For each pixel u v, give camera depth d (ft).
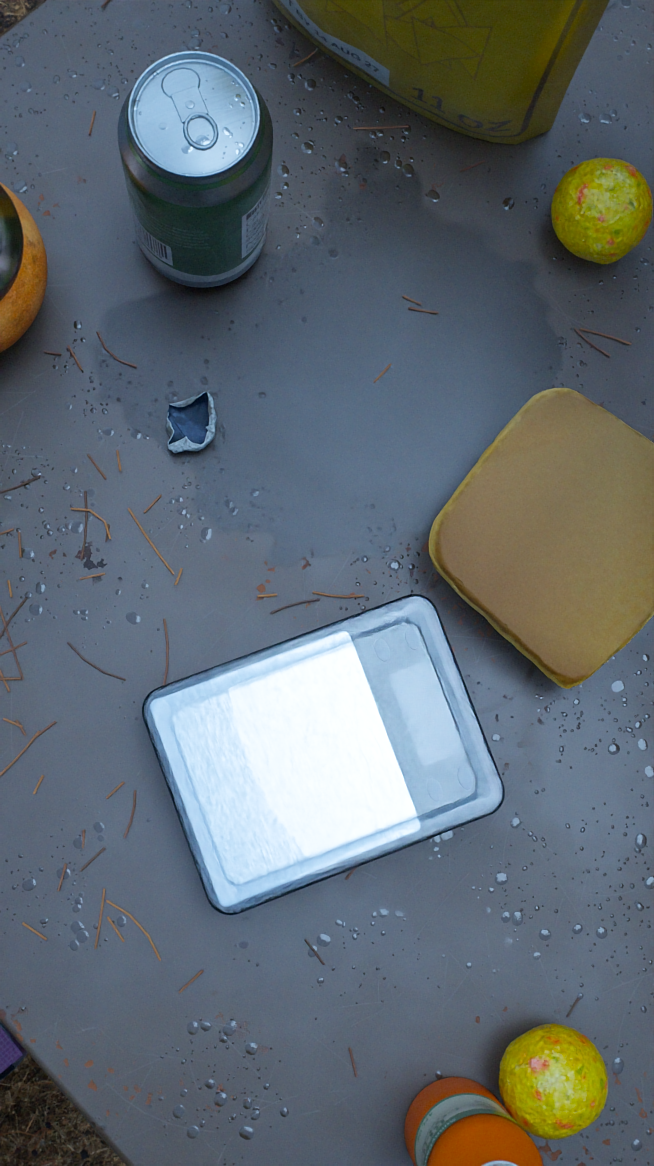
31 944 2.114
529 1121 2.008
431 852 2.175
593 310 2.309
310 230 2.291
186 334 2.253
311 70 2.327
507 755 2.204
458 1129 1.842
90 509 2.200
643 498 2.136
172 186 1.896
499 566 2.112
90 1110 2.089
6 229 1.987
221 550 2.212
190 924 2.135
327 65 2.330
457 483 2.254
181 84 1.896
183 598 2.198
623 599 2.127
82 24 2.308
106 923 2.126
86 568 2.193
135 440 2.225
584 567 2.123
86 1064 2.097
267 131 1.924
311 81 2.325
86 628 2.181
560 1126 1.997
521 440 2.123
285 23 2.334
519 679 2.221
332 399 2.257
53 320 2.240
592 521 2.127
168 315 2.255
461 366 2.280
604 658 2.121
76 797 2.147
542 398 2.129
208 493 2.222
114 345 2.242
